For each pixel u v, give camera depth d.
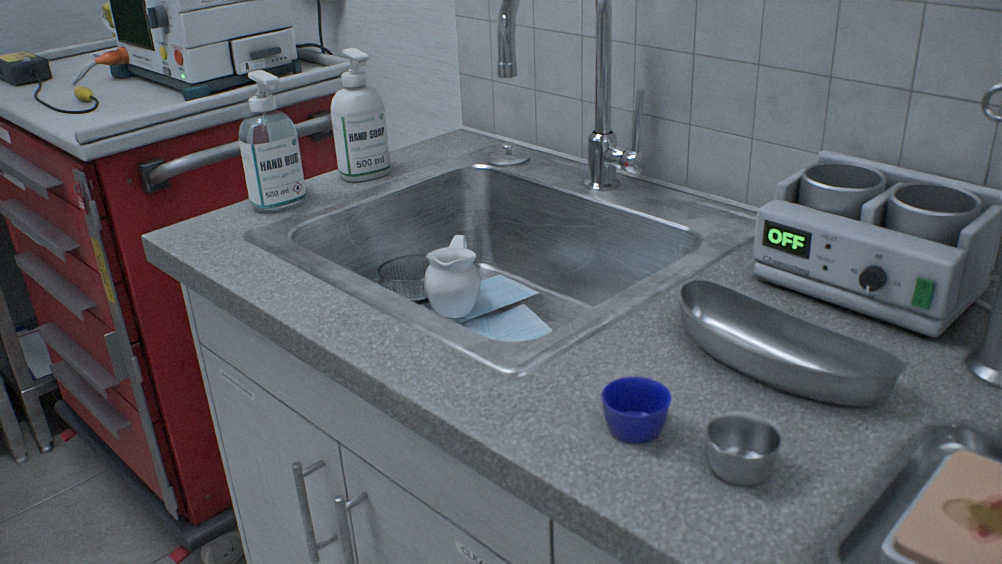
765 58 1.134
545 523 0.840
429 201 1.405
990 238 0.926
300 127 1.569
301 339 0.985
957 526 0.639
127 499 2.123
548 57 1.401
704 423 0.805
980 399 0.818
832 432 0.785
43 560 1.948
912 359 0.883
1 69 1.772
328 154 1.744
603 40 1.220
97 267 1.571
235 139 1.590
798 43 1.094
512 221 1.422
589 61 1.345
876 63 1.033
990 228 0.915
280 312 1.025
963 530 0.635
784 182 1.014
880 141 1.064
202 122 1.514
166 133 1.474
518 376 0.886
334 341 0.962
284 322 1.003
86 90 1.597
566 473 0.752
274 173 1.265
